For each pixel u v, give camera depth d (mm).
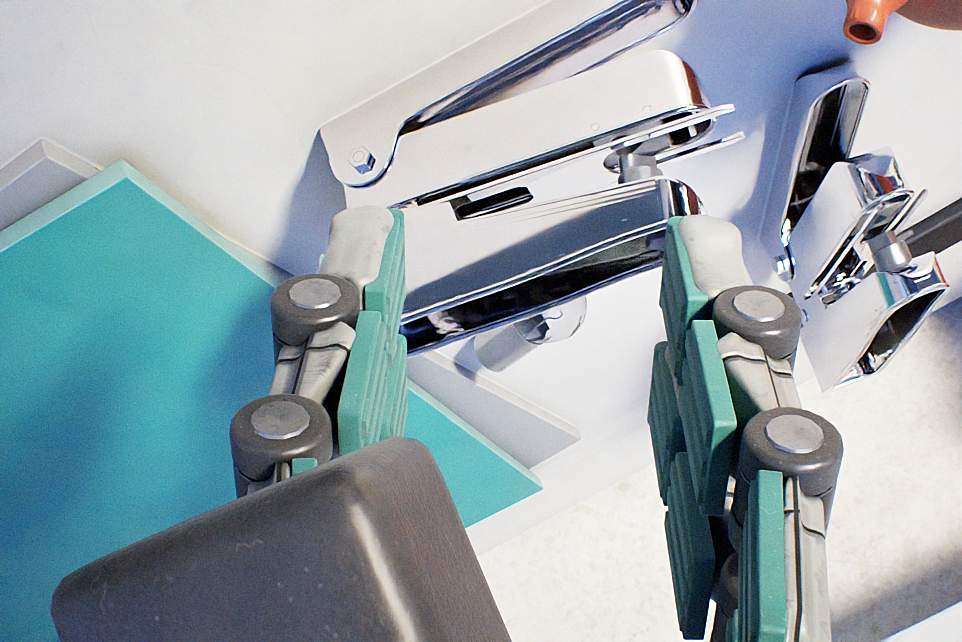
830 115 450
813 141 460
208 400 439
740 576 205
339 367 224
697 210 326
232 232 391
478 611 101
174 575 89
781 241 486
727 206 479
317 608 87
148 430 442
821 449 205
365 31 341
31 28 301
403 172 353
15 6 294
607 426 605
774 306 236
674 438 257
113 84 325
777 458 204
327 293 236
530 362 526
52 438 425
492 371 521
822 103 442
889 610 611
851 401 647
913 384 637
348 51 345
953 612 517
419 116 375
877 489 629
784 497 199
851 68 419
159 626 89
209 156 360
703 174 455
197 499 495
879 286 418
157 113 339
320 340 229
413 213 347
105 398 416
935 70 452
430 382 497
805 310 485
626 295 508
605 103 341
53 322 375
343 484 88
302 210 394
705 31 390
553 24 353
